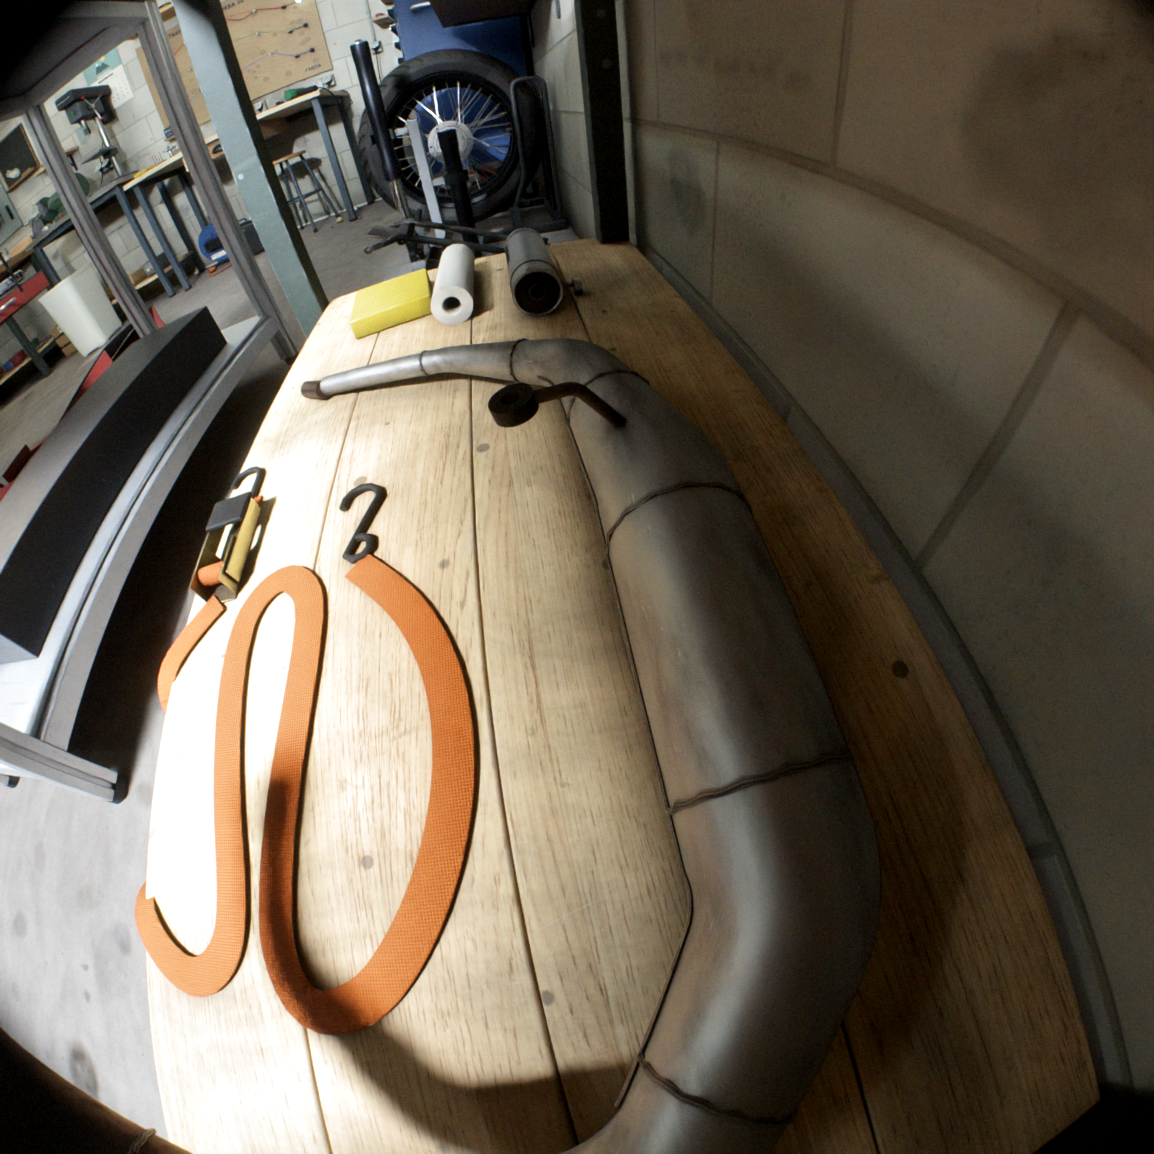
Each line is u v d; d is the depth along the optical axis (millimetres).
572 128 948
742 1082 93
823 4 160
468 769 230
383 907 190
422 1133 119
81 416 496
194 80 1305
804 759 153
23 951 221
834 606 277
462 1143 118
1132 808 129
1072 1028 112
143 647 513
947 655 266
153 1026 125
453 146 957
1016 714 209
